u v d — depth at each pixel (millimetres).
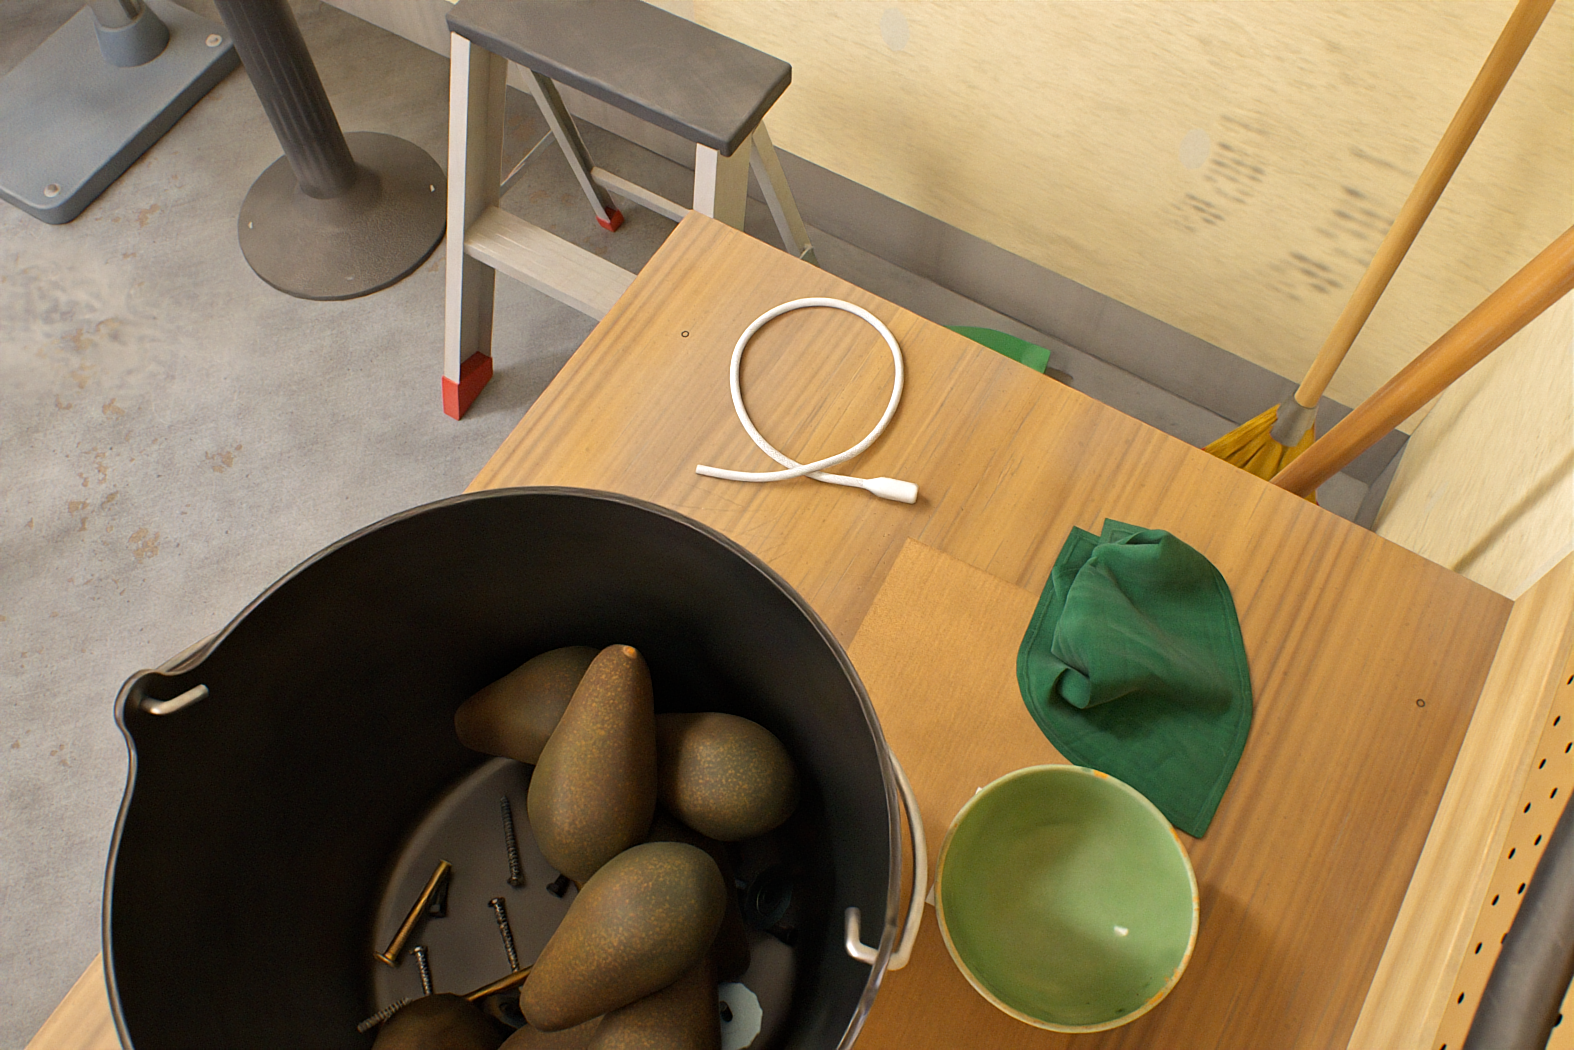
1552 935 391
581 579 676
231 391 1965
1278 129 1489
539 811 633
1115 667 786
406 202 2084
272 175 2126
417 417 1944
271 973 643
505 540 653
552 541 655
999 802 735
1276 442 1544
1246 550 865
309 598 628
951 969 740
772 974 733
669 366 931
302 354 1995
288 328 2017
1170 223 1694
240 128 2204
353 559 628
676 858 606
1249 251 1660
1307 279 1645
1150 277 1793
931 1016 729
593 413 913
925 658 825
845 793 625
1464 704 817
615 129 2183
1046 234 1835
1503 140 1348
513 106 2224
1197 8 1420
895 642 830
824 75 1816
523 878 753
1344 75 1388
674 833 675
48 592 1815
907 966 741
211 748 613
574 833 624
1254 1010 735
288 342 2005
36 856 1648
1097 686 783
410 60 2274
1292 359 1772
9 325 2021
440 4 2160
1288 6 1359
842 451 899
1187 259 1729
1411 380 941
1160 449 900
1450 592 852
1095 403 917
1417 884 751
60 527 1861
